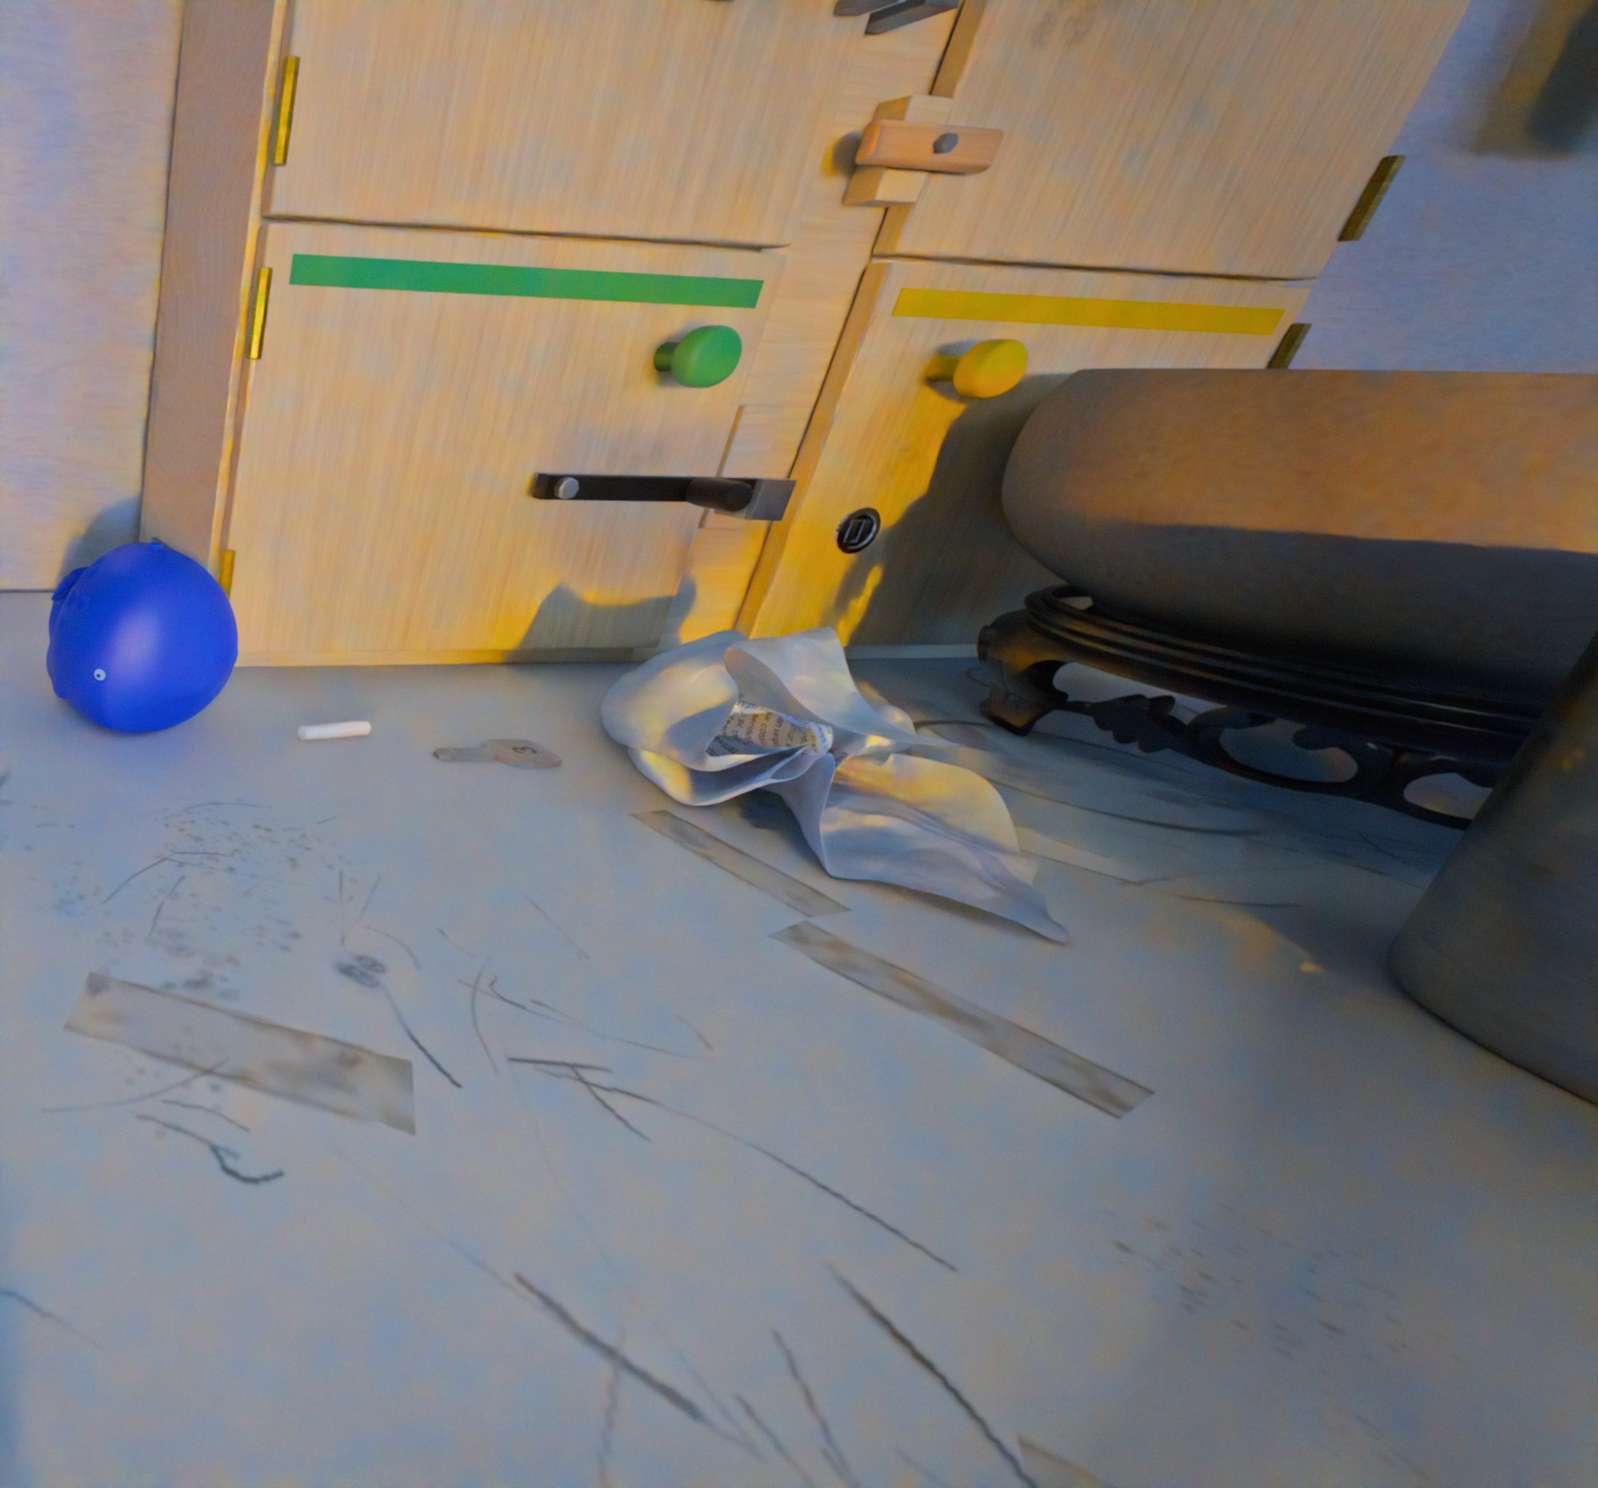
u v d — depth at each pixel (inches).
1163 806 12.90
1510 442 10.02
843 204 15.41
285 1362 5.28
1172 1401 5.25
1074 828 12.15
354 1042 7.80
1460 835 12.36
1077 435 13.88
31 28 18.09
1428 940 8.75
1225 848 11.76
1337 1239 6.30
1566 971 7.70
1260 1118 7.34
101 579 13.20
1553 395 9.84
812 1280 5.88
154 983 8.45
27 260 19.77
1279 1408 5.23
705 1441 4.96
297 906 9.74
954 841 10.97
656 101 13.87
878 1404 5.17
